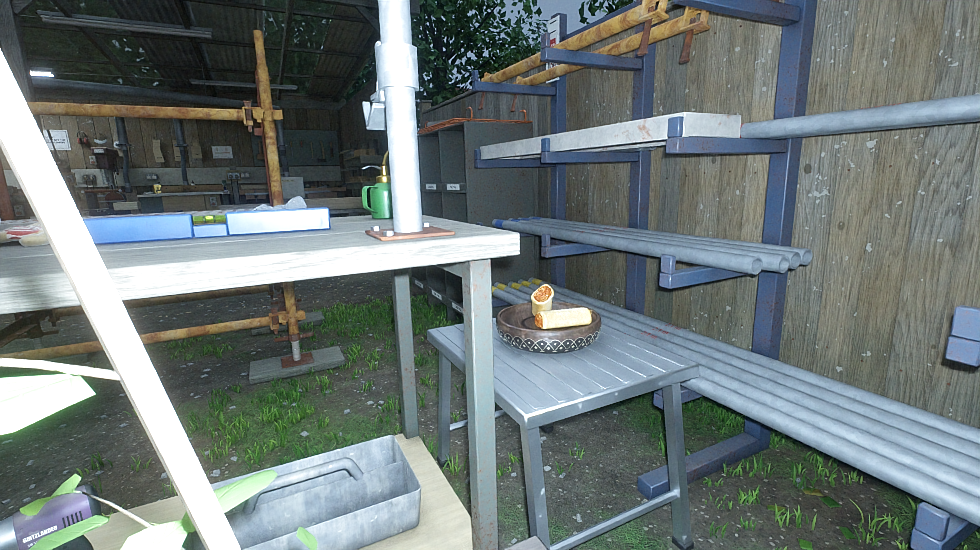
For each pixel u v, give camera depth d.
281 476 0.931
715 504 1.319
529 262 2.816
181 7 4.520
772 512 1.282
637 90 1.846
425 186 3.177
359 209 4.924
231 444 1.690
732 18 1.642
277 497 1.044
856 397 1.203
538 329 1.241
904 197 1.267
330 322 3.052
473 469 0.838
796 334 1.571
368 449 1.130
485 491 0.836
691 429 1.707
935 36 1.174
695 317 1.939
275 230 0.833
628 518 1.080
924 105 0.958
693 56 1.805
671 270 1.220
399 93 0.693
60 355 1.912
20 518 0.685
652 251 1.480
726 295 1.797
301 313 2.323
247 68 6.975
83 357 2.522
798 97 1.323
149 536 0.235
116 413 1.947
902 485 0.883
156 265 0.529
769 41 1.540
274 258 0.583
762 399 1.200
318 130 8.533
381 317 3.215
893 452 0.954
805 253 1.315
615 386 0.999
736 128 1.255
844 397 1.173
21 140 0.153
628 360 1.137
